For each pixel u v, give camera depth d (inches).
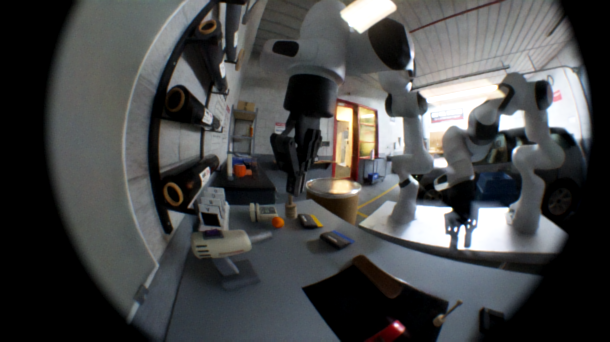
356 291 4.47
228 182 29.41
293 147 5.22
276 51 4.94
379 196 102.54
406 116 17.92
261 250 10.97
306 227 18.72
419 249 8.73
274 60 5.57
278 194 108.15
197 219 10.93
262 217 19.19
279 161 5.65
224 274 3.58
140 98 2.56
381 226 17.84
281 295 3.94
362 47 6.94
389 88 13.99
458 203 4.67
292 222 20.81
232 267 4.64
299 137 5.92
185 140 12.15
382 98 194.71
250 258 8.64
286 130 5.48
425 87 154.32
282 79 124.08
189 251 4.40
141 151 2.82
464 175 5.30
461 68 74.73
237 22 13.75
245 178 36.98
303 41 5.38
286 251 11.94
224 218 14.27
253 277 4.96
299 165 6.49
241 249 5.84
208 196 15.18
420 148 18.27
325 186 46.52
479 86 79.99
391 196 97.43
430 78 125.51
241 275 4.58
